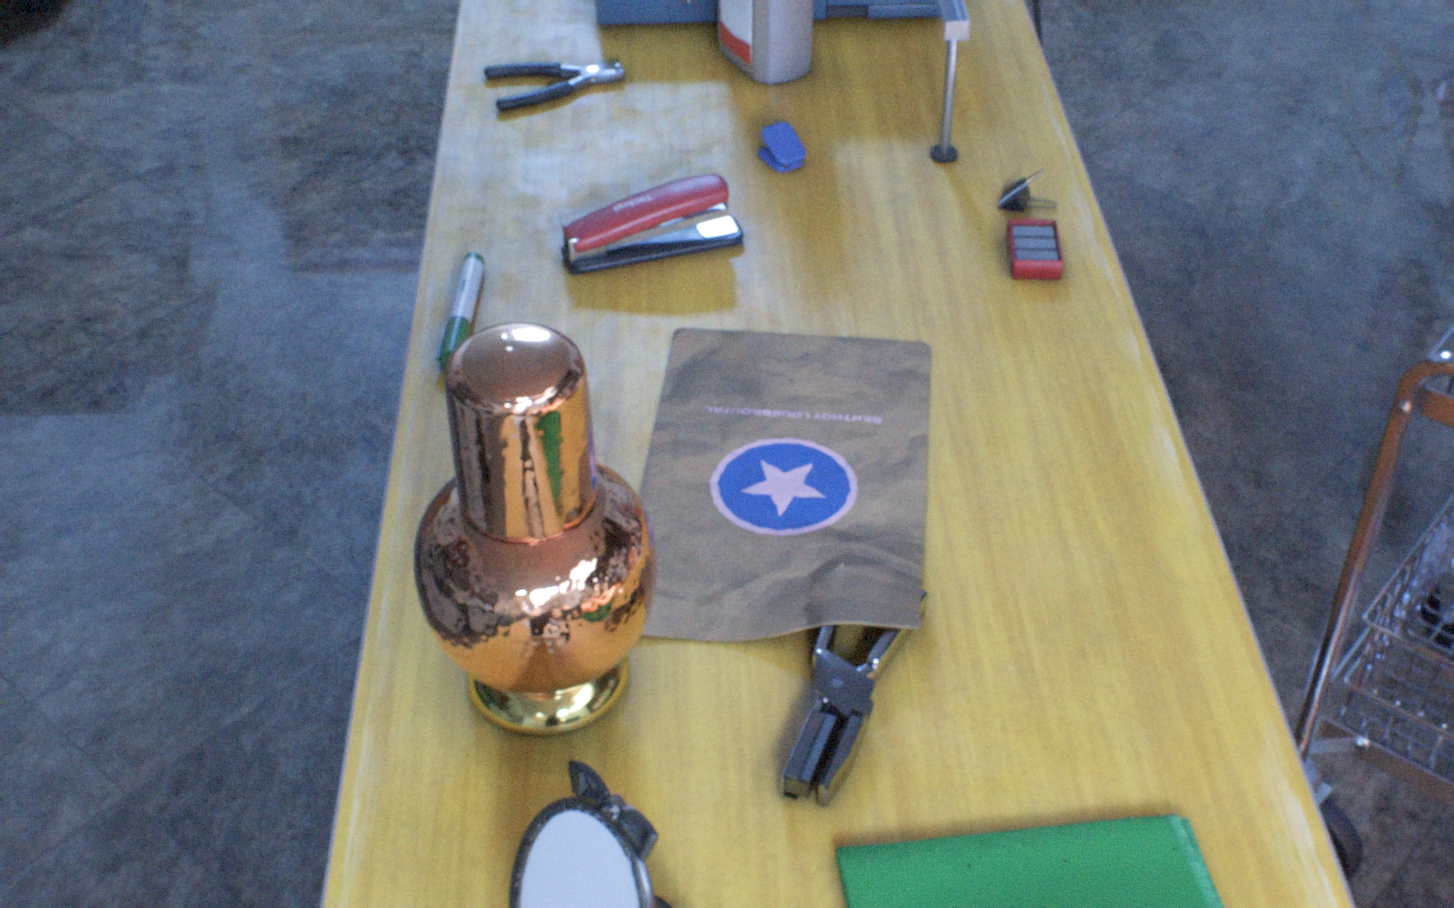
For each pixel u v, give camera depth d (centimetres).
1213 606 116.0
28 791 217.2
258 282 297.8
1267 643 236.4
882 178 155.0
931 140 159.8
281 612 240.1
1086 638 113.8
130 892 206.1
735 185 154.1
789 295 141.9
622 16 174.4
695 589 116.8
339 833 102.1
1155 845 100.4
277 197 317.5
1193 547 120.1
